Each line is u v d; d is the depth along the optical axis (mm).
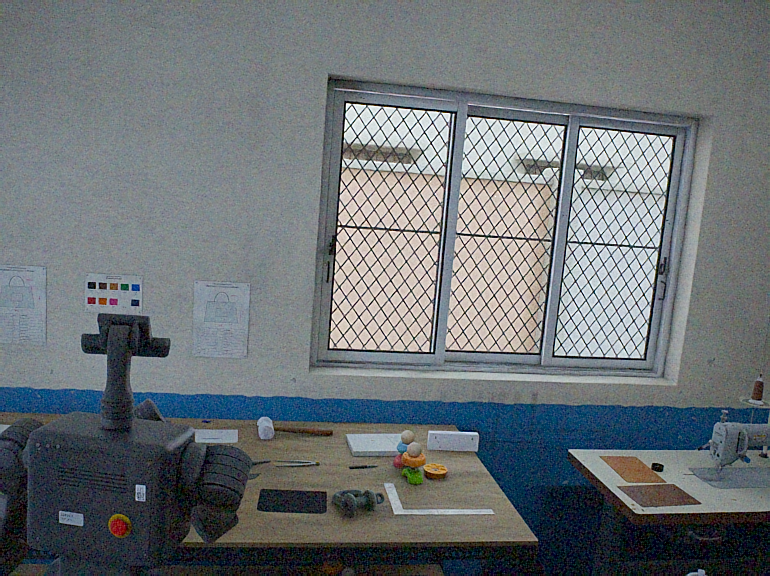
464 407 2727
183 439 1315
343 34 2425
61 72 2311
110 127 2364
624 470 2476
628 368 2957
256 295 2534
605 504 2564
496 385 2731
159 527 1241
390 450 2310
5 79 2288
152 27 2330
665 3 2574
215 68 2382
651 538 2958
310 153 2478
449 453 2374
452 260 2734
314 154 2480
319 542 1711
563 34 2538
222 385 2571
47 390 2480
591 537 2912
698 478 2458
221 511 1376
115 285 2451
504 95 2634
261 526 1768
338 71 2444
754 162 2736
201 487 1280
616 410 2828
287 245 2520
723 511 2183
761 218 2781
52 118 2331
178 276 2482
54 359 2466
